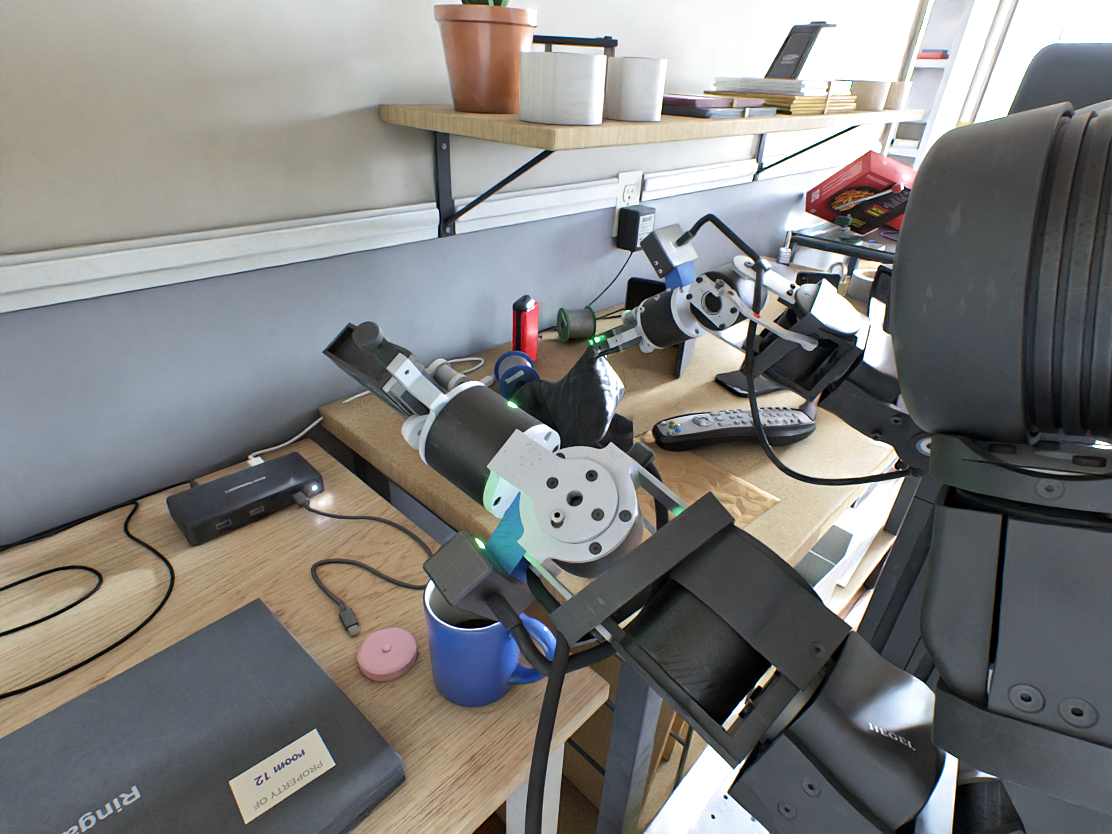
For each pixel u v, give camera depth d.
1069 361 0.165
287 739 0.447
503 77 0.677
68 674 0.518
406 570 0.637
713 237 1.443
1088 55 0.252
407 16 0.734
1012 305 0.165
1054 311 0.162
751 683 0.258
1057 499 0.174
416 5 0.737
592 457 0.295
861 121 1.063
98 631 0.556
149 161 0.607
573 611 0.275
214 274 0.681
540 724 0.257
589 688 0.526
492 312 1.019
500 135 0.620
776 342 0.544
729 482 0.726
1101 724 0.175
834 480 0.583
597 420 0.729
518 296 1.049
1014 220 0.164
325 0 0.665
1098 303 0.156
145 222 0.624
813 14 1.384
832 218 1.712
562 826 0.952
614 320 1.182
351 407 0.846
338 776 0.426
